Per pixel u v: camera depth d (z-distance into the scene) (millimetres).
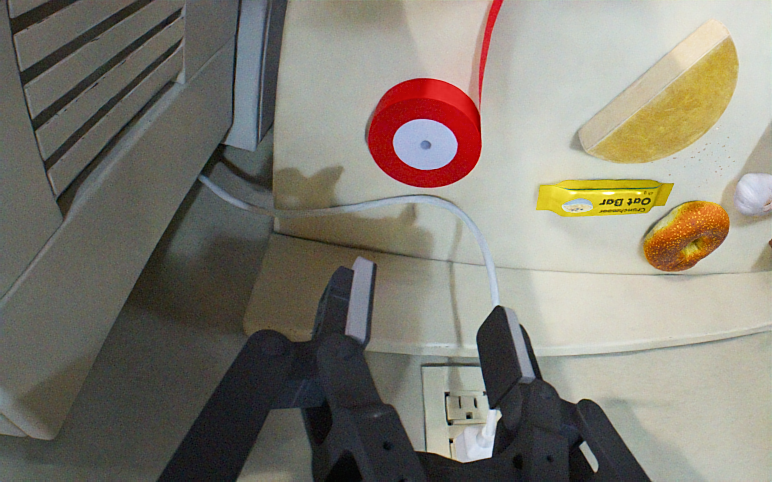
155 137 145
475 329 305
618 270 451
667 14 311
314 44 220
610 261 436
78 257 87
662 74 315
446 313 303
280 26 285
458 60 267
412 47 249
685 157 395
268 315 211
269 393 58
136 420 120
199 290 208
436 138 261
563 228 383
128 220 123
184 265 213
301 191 261
